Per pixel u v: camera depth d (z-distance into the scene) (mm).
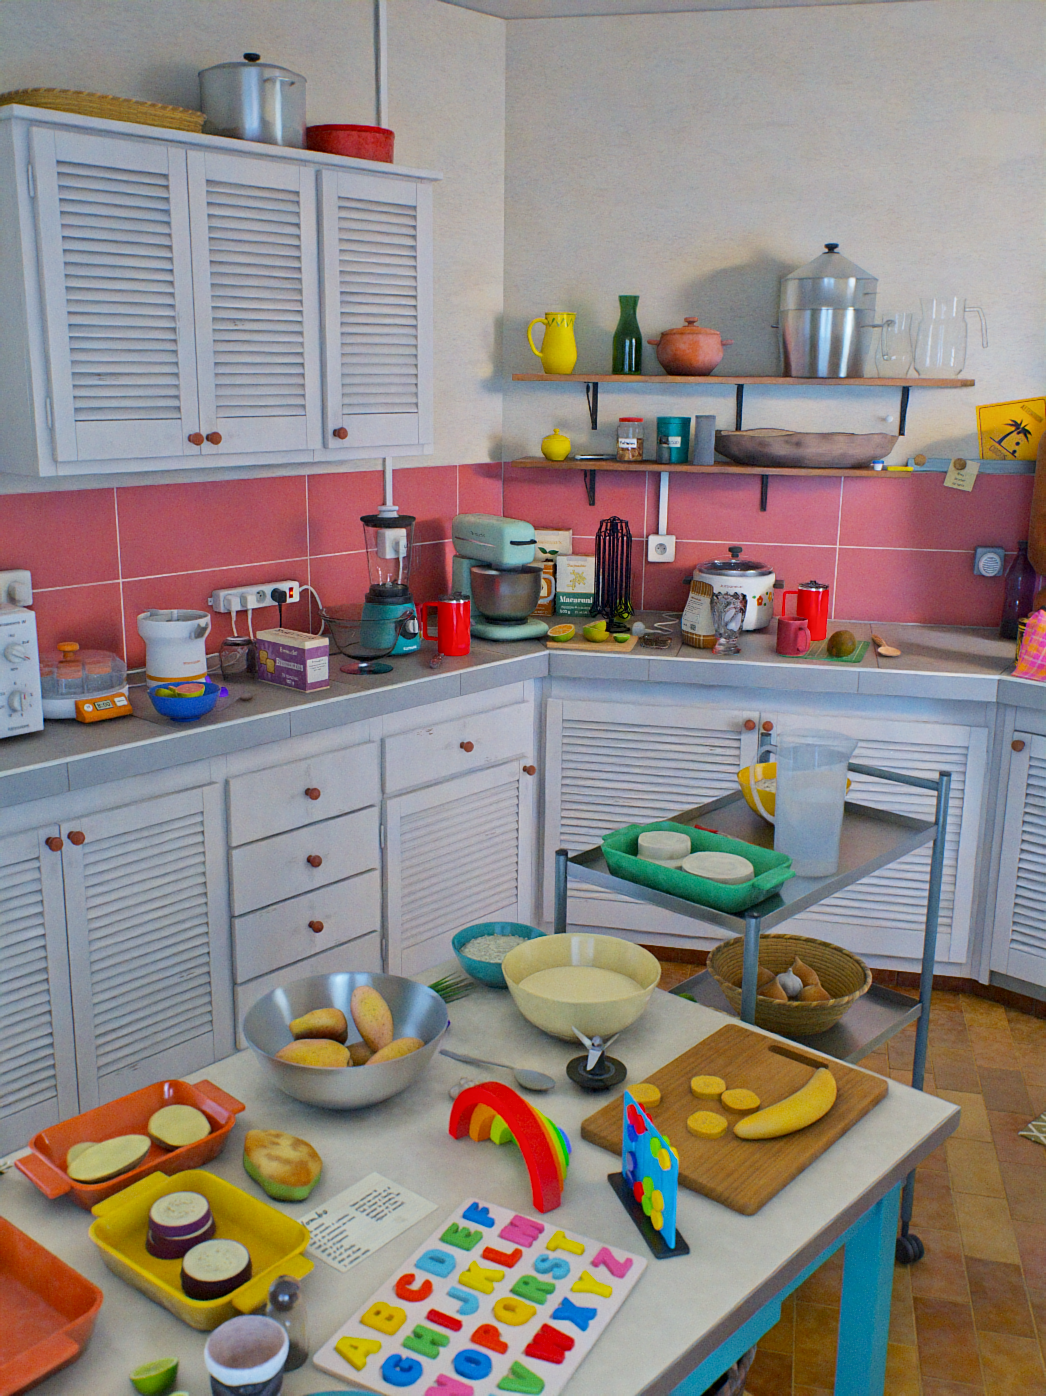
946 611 4156
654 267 4113
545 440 4154
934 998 3787
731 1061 1843
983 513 4066
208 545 3563
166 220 2957
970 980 3804
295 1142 1606
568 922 4001
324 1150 1657
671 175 4041
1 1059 2779
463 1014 2003
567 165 4098
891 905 3786
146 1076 3055
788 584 4239
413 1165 1629
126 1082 3017
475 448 4254
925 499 4092
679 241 4080
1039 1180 2954
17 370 2846
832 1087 1720
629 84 4008
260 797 3161
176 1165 1582
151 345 2983
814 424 4120
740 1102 1725
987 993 3779
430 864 3641
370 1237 1494
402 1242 1488
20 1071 2820
